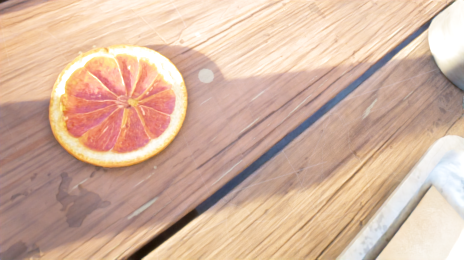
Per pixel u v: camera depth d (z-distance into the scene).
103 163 0.181
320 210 0.215
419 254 0.218
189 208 0.190
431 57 0.309
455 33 0.289
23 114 0.181
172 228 0.213
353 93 0.263
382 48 0.293
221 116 0.220
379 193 0.234
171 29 0.234
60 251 0.160
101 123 0.190
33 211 0.163
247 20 0.259
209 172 0.202
